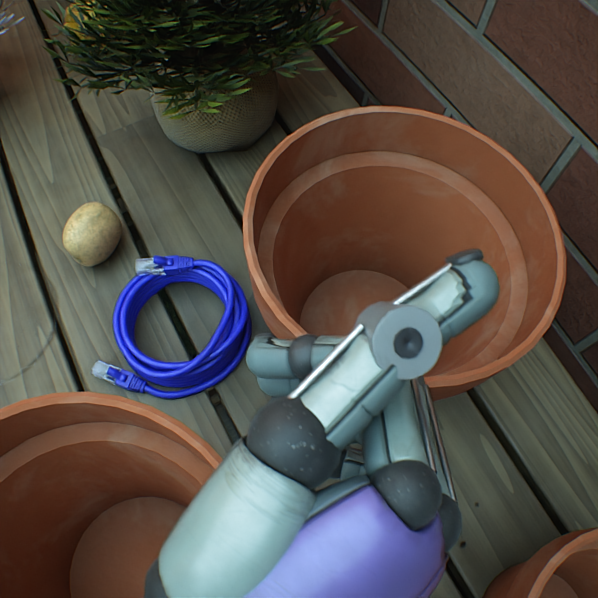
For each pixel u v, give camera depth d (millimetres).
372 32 470
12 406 209
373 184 337
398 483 110
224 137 429
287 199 307
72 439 241
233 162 460
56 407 216
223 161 460
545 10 295
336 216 353
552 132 338
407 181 333
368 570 102
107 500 316
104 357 377
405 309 112
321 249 372
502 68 350
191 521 109
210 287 395
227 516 104
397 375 112
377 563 103
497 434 380
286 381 168
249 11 319
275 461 108
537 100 336
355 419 111
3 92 488
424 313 112
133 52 332
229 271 413
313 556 102
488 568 328
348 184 333
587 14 271
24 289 396
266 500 104
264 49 347
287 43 343
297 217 321
